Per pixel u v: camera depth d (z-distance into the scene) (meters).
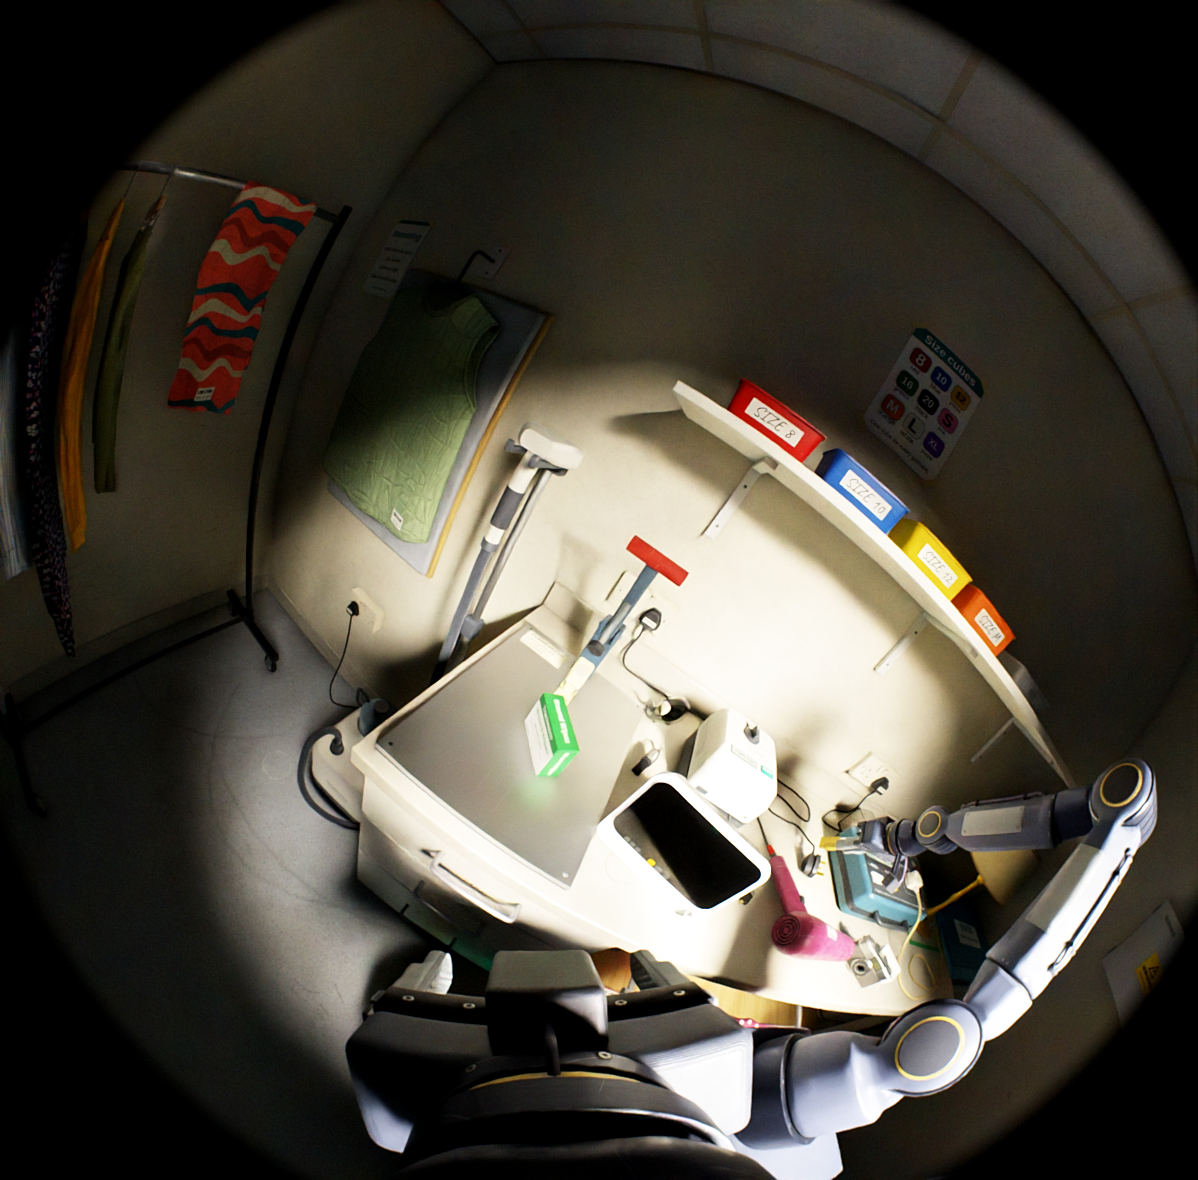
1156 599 0.362
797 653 0.801
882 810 0.845
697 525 0.780
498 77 0.404
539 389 0.774
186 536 0.809
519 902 0.442
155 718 0.620
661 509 0.790
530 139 0.524
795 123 0.361
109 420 0.225
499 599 0.973
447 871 0.474
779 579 0.765
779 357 0.623
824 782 0.857
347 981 0.520
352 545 1.083
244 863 0.582
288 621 1.315
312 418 0.986
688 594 0.831
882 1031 0.664
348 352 0.871
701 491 0.756
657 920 0.406
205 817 0.579
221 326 0.419
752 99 0.350
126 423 0.392
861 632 0.744
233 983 0.292
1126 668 0.461
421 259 0.721
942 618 0.545
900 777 0.812
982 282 0.392
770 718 0.868
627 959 0.693
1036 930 0.117
